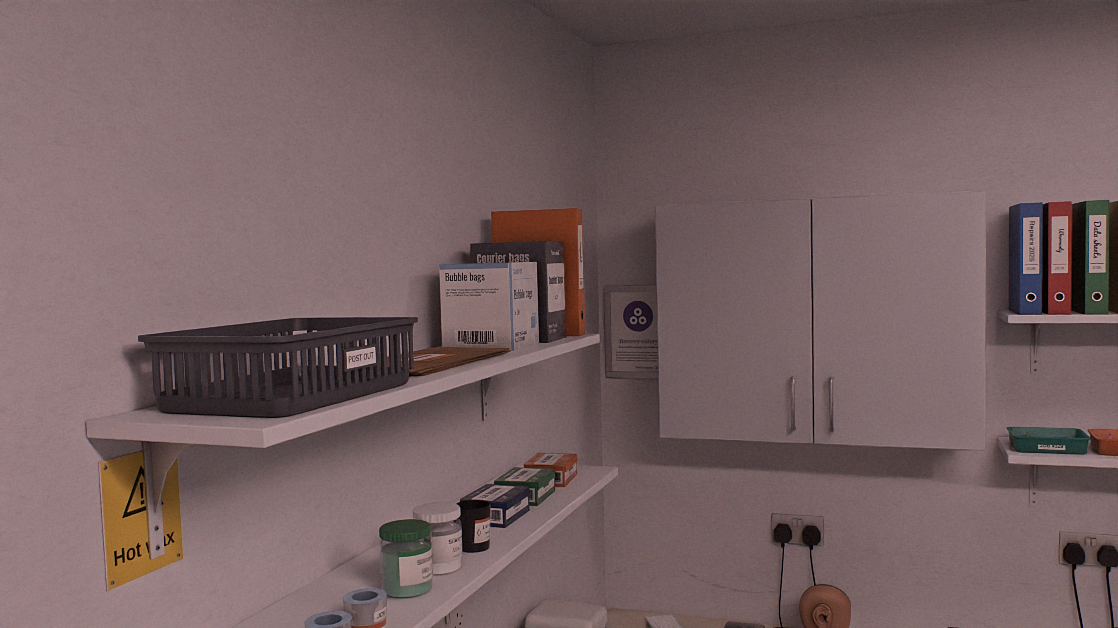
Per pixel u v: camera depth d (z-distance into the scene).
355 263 1.523
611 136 2.736
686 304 2.388
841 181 2.524
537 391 2.303
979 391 2.164
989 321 2.422
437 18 1.801
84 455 1.007
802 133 2.550
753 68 2.583
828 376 2.279
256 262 1.285
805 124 2.546
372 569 1.449
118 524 1.048
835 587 2.407
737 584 2.700
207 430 0.950
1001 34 2.365
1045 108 2.342
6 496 0.917
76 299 0.998
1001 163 2.386
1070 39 2.312
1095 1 2.287
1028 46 2.345
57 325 0.975
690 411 2.403
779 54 2.556
